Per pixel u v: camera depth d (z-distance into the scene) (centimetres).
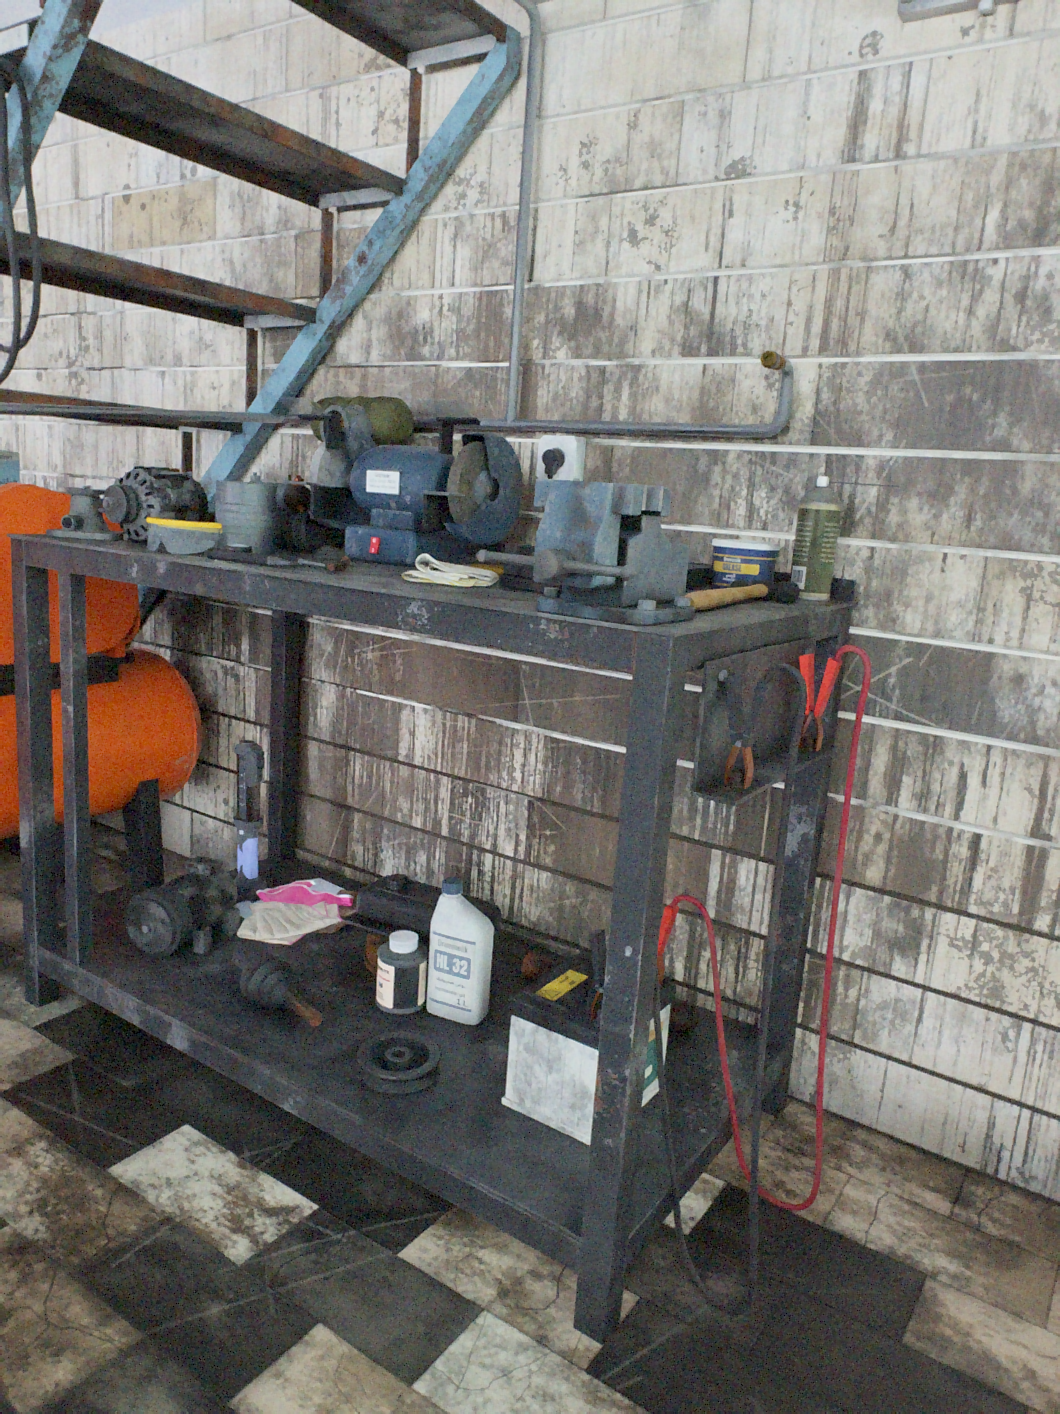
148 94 159.7
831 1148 167.1
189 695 238.4
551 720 199.5
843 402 160.2
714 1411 117.0
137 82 147.9
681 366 174.8
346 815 235.5
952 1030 163.0
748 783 119.5
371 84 204.6
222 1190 147.3
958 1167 164.5
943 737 158.0
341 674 230.6
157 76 150.3
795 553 156.5
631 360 179.9
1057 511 145.2
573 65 179.0
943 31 145.7
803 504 154.5
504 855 210.5
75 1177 147.9
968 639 154.2
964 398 150.2
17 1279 128.8
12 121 141.6
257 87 222.3
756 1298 134.2
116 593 213.4
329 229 211.6
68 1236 136.5
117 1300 126.6
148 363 255.1
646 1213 130.5
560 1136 144.5
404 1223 143.3
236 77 225.5
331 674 232.4
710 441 173.5
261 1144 158.1
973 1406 120.1
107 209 256.6
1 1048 178.8
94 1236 136.9
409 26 181.2
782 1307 133.0
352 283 206.3
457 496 158.0
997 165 144.0
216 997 175.9
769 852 176.9
